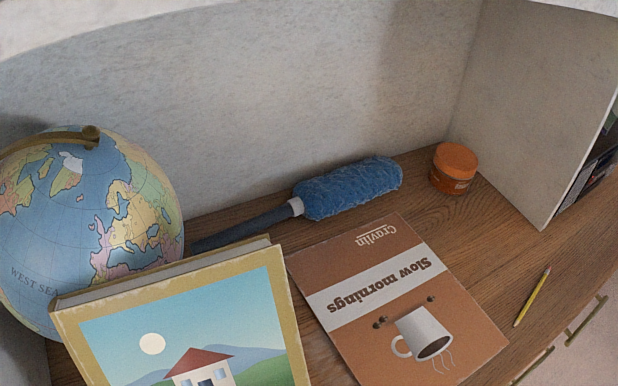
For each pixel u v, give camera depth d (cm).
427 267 53.0
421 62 59.3
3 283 23.4
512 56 54.6
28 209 23.3
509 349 43.6
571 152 49.5
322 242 55.7
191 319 25.7
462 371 41.3
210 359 26.9
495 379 40.7
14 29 9.9
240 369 28.1
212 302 26.1
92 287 24.7
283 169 60.9
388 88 59.8
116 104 41.1
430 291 50.0
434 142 75.7
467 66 64.6
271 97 51.0
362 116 61.3
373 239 56.5
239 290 26.7
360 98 58.5
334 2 45.4
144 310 24.2
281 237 56.8
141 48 38.3
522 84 54.7
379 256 54.2
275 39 45.5
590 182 59.2
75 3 10.6
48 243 23.3
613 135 60.6
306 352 43.9
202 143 50.6
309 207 56.9
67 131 26.4
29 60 32.3
